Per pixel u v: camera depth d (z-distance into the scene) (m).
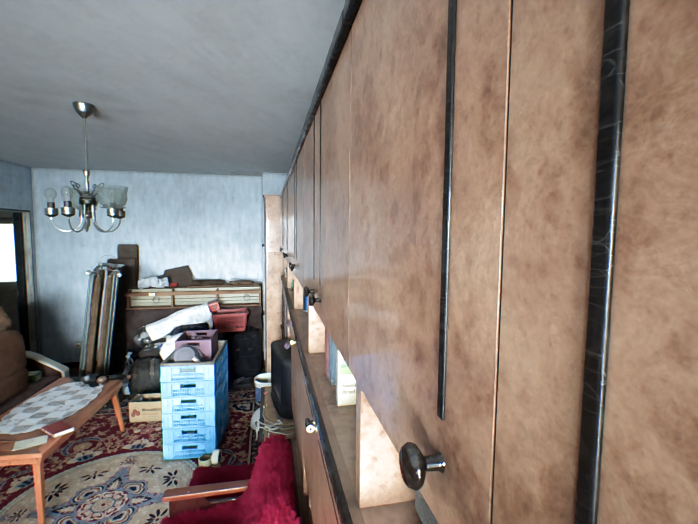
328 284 0.907
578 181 0.174
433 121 0.326
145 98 2.182
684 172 0.129
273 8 1.281
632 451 0.149
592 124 0.166
